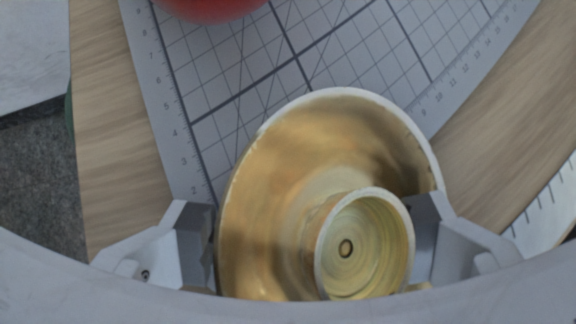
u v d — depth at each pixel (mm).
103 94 149
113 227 124
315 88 135
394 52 136
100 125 143
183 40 152
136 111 144
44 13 774
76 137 142
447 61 130
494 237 60
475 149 114
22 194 1001
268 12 152
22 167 1042
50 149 1062
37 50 864
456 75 126
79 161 137
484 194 106
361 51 139
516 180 103
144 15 160
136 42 154
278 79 139
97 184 132
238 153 129
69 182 1010
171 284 93
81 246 919
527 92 117
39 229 947
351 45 140
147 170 133
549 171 100
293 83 137
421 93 127
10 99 996
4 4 707
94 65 155
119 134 140
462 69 127
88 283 61
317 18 148
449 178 112
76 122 145
